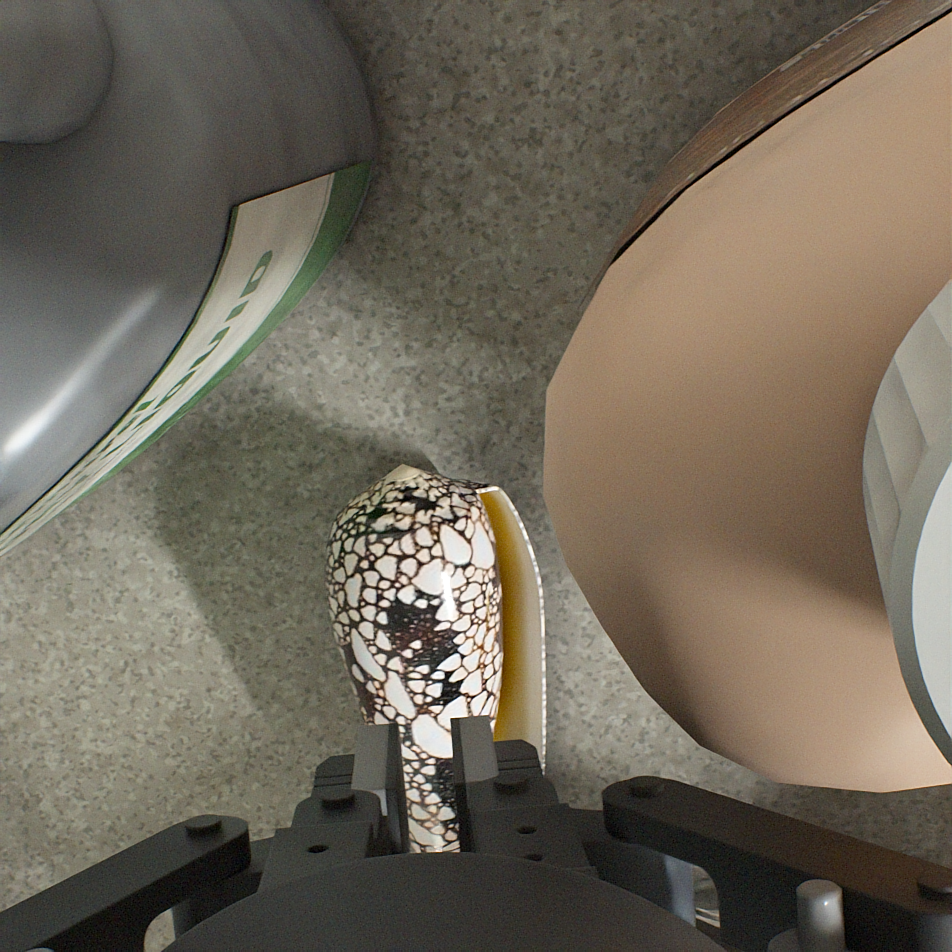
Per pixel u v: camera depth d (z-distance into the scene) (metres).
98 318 0.240
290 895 0.129
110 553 0.392
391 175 0.349
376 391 0.365
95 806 0.417
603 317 0.151
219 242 0.248
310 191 0.292
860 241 0.129
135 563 0.392
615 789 0.219
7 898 0.431
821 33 0.324
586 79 0.335
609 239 0.344
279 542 0.382
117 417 0.260
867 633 0.135
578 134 0.339
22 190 0.235
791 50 0.326
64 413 0.243
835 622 0.136
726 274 0.136
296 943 0.119
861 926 0.181
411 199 0.350
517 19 0.334
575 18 0.332
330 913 0.123
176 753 0.407
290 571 0.384
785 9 0.324
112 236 0.238
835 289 0.129
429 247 0.352
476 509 0.339
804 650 0.139
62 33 0.215
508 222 0.347
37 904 0.198
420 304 0.357
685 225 0.150
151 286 0.242
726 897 0.199
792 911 0.189
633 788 0.215
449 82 0.340
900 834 0.376
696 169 0.190
